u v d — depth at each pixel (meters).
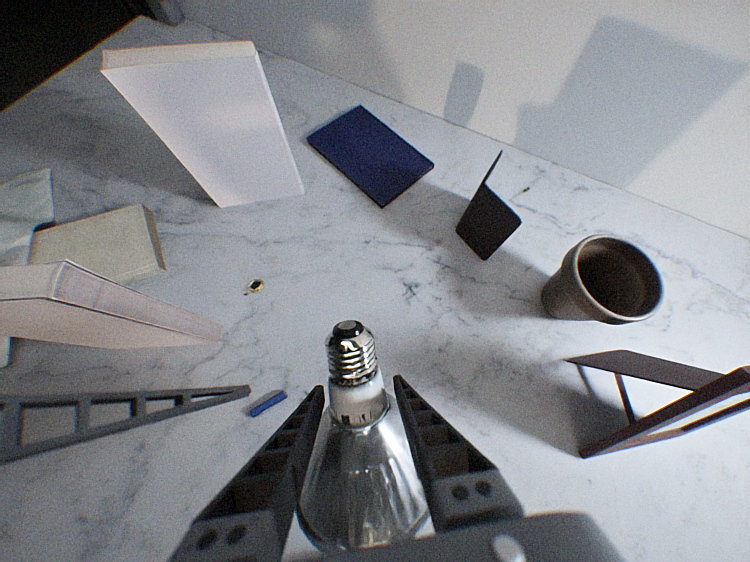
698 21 0.288
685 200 0.451
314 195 0.419
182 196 0.398
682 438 0.342
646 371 0.287
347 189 0.428
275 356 0.333
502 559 0.051
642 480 0.322
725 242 0.459
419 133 0.483
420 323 0.364
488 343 0.362
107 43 0.491
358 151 0.442
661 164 0.419
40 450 0.070
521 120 0.447
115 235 0.347
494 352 0.359
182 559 0.061
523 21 0.343
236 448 0.297
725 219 0.452
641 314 0.290
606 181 0.477
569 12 0.320
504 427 0.328
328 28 0.444
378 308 0.366
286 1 0.434
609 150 0.432
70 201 0.380
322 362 0.336
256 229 0.390
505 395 0.341
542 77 0.385
